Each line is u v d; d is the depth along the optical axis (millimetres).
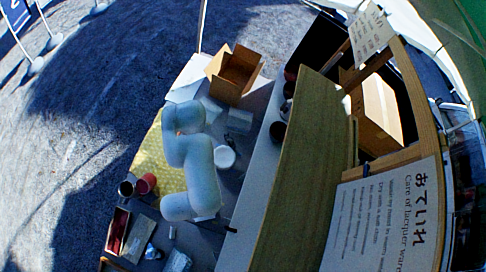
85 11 1746
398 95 998
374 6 474
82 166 1235
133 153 1447
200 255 805
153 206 793
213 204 384
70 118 1297
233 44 2229
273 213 395
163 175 883
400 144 656
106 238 674
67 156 1204
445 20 350
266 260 354
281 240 378
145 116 1585
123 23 1882
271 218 390
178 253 740
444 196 159
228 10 2522
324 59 1043
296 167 450
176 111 425
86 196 1182
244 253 628
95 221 1134
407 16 499
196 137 420
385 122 655
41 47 1292
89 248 1023
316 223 416
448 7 287
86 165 1253
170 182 884
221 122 1079
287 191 422
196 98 1083
